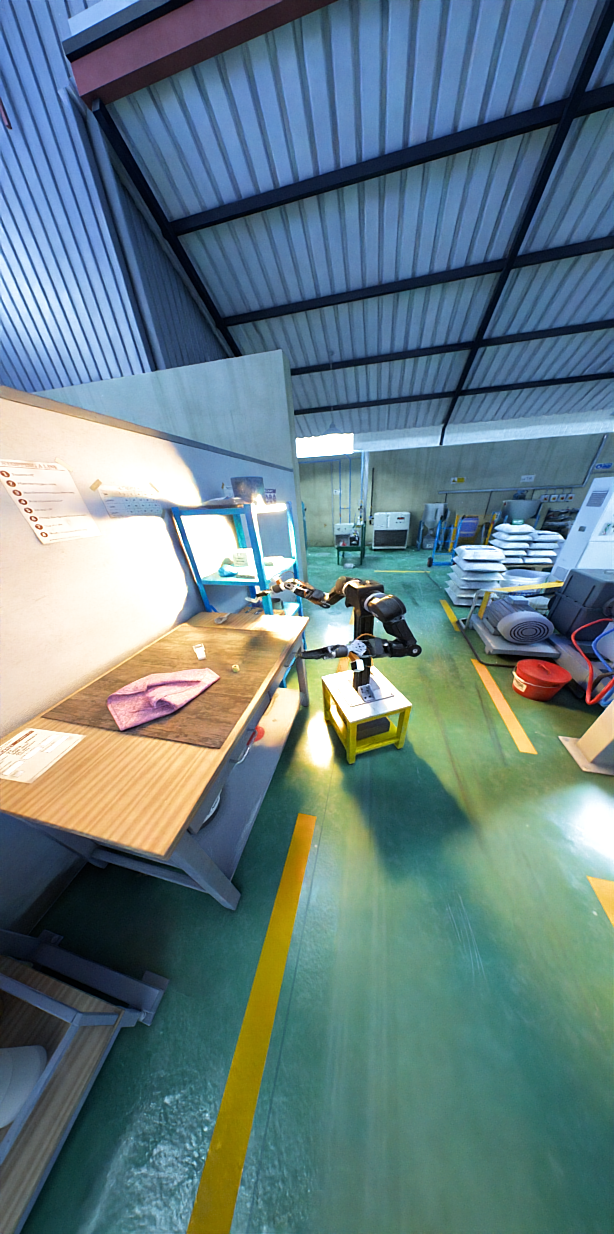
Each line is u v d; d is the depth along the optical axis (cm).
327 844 110.1
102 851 99.6
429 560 503.4
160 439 127.7
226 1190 55.5
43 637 88.1
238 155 239.0
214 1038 71.3
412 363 443.1
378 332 395.3
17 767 68.8
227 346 426.8
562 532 624.0
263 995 77.1
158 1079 66.5
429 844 108.7
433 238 289.2
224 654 115.4
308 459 672.0
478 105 210.8
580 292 334.1
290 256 308.9
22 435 79.4
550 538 428.4
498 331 385.8
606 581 189.0
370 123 220.5
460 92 206.8
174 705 84.1
